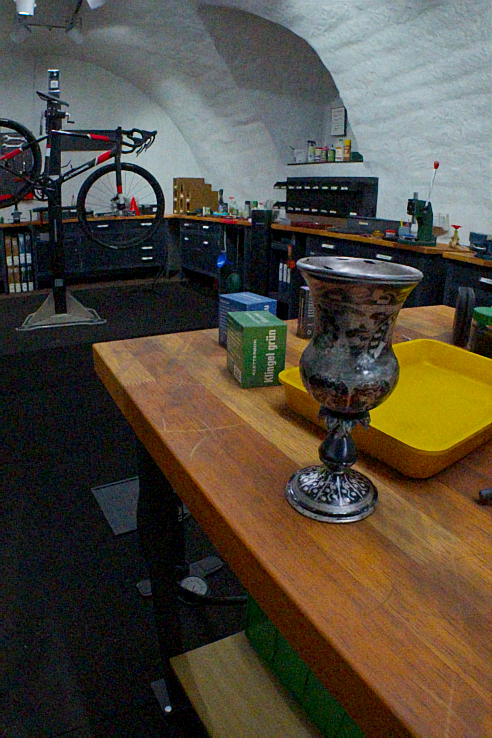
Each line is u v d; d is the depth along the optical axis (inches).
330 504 11.65
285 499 12.50
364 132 133.49
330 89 164.69
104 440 80.22
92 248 213.49
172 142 237.75
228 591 49.06
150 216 220.42
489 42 79.81
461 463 14.20
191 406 17.93
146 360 22.69
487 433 14.75
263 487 13.02
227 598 39.52
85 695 34.99
